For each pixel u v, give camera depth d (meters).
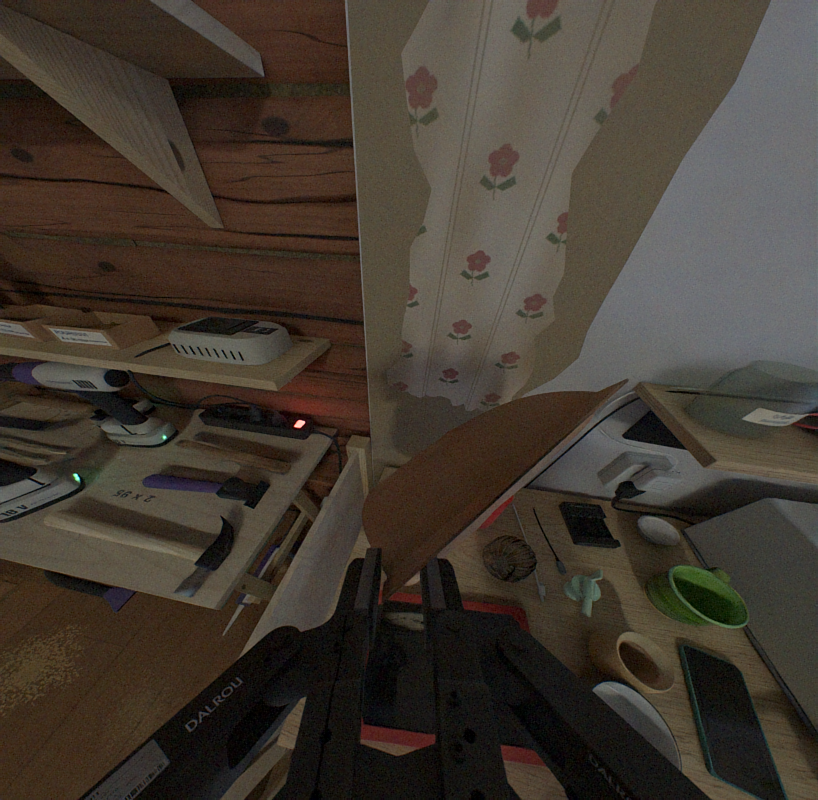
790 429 0.332
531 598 0.483
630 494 0.557
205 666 0.844
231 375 0.382
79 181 0.396
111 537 0.436
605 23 0.202
